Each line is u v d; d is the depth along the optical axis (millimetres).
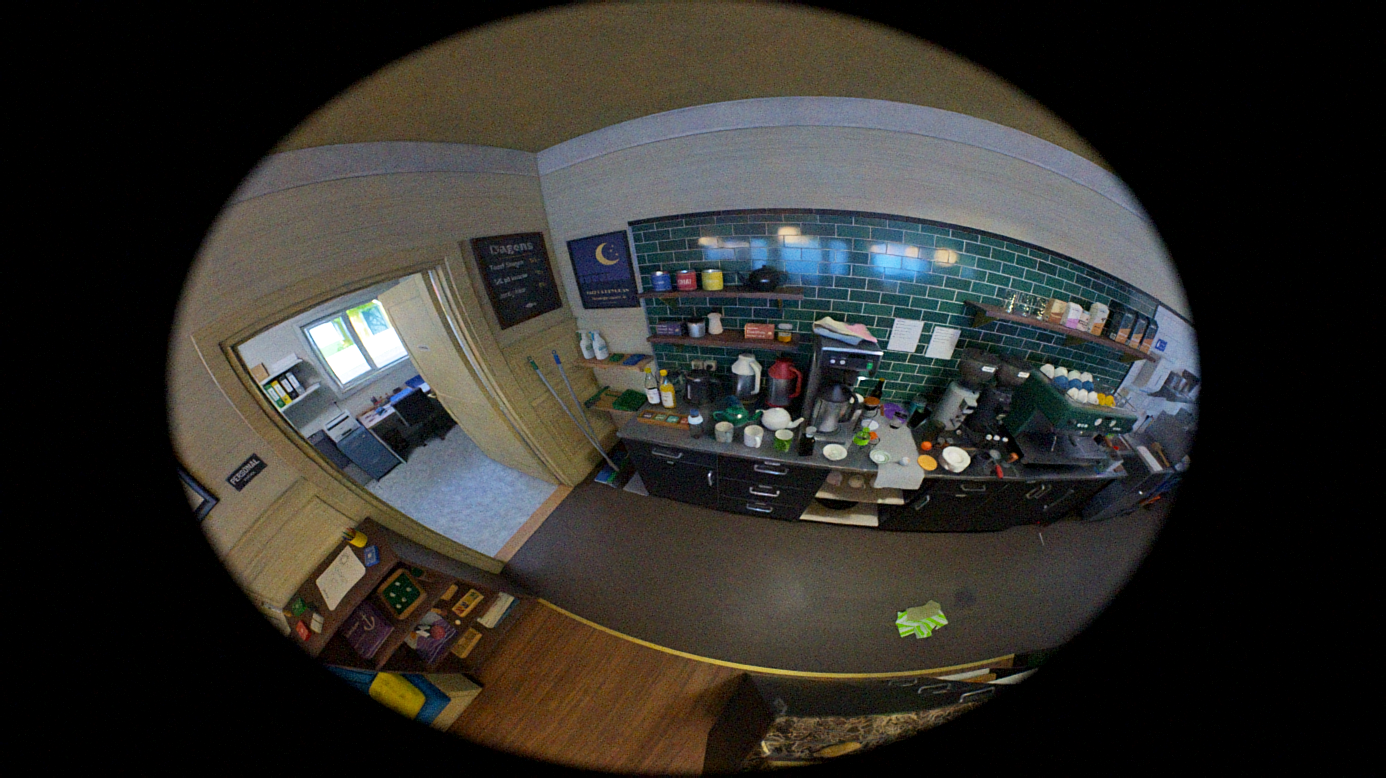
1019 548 816
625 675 648
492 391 1381
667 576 1305
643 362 1699
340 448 1570
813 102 472
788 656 708
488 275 1125
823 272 1108
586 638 877
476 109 339
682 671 681
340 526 508
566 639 855
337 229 406
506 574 1254
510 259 1207
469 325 1119
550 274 1482
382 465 2007
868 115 455
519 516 1740
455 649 560
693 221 1130
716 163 885
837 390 1055
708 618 1015
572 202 1205
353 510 582
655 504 1850
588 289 1590
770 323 1381
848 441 1178
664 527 1659
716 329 1415
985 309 746
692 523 1676
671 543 1536
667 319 1568
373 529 577
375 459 1937
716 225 1114
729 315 1428
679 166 937
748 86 423
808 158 747
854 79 255
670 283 1303
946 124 325
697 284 1364
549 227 1357
